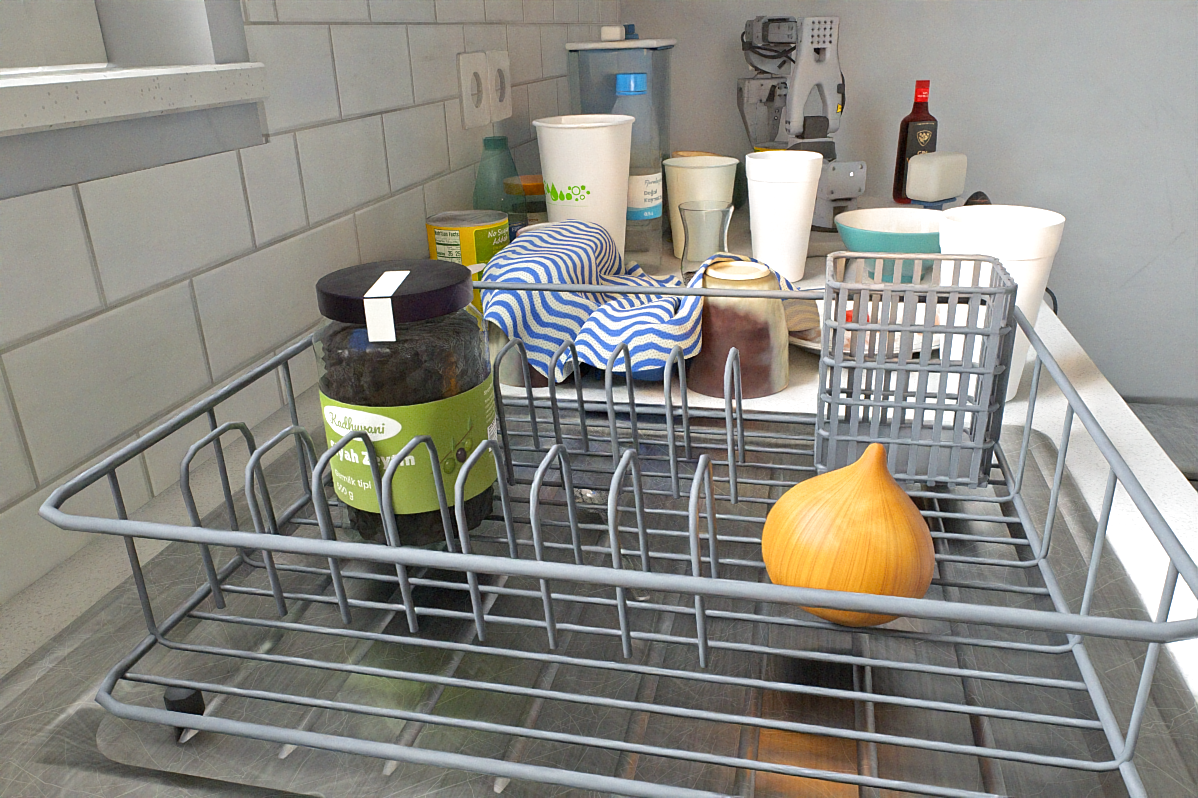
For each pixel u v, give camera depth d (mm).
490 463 466
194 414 413
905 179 1357
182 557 486
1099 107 1641
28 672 398
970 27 1638
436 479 424
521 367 706
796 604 267
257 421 660
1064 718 338
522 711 375
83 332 496
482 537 474
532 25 1231
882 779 314
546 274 692
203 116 592
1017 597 441
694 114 1802
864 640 410
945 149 1724
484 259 821
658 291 583
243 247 632
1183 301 1732
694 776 342
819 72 1145
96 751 362
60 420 484
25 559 467
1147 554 465
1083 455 572
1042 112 1664
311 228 716
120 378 525
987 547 484
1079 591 433
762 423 628
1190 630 246
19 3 544
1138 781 305
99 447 512
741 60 1745
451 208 992
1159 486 532
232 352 627
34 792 336
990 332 468
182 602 447
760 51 1279
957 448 496
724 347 665
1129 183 1676
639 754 353
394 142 849
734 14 1717
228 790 334
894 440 502
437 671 400
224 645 425
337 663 381
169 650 422
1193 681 376
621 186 921
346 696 389
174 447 574
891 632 390
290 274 691
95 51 603
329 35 726
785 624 400
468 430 444
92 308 502
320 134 721
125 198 521
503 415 507
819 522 372
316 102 713
